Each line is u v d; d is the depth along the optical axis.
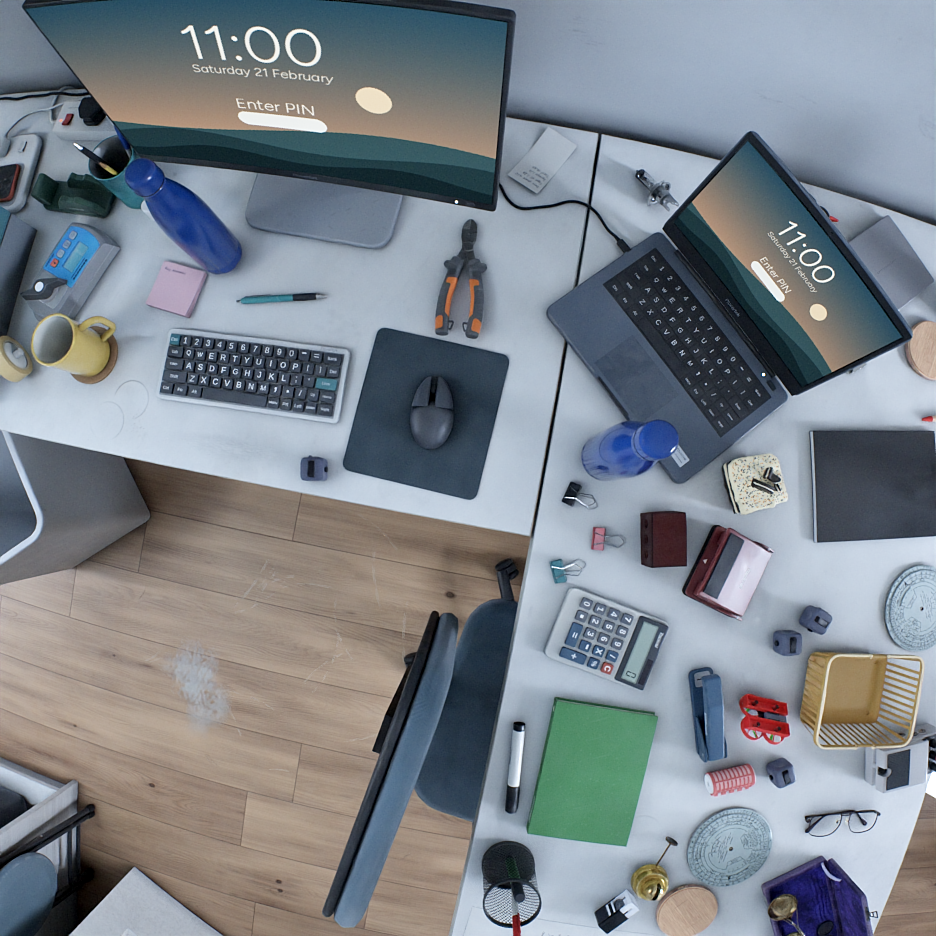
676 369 0.816
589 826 0.777
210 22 0.488
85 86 0.602
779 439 0.824
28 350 0.855
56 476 1.214
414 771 0.614
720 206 0.722
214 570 1.562
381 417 0.833
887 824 0.782
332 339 0.845
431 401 0.807
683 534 0.768
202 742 1.533
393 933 1.488
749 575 0.758
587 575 0.817
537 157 0.856
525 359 0.838
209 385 0.833
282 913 1.496
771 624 0.807
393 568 1.553
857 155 0.773
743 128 0.795
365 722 1.529
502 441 0.831
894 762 0.736
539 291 0.843
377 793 0.618
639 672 0.787
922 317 0.831
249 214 0.845
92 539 1.397
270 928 1.493
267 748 1.529
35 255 0.865
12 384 0.852
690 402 0.814
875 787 0.754
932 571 0.800
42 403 0.849
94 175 0.770
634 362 0.819
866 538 0.802
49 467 1.203
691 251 0.805
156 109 0.643
